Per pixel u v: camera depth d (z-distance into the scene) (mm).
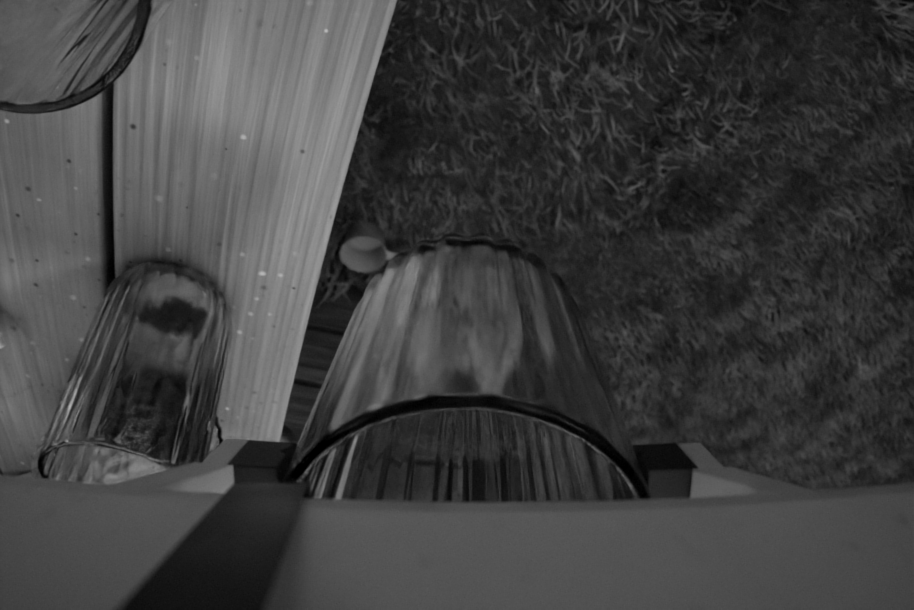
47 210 278
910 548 70
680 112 1182
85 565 66
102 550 70
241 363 356
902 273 1487
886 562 67
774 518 80
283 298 323
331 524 80
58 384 367
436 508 86
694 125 1201
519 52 1097
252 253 302
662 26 1064
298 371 1256
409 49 1071
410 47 1085
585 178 1283
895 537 72
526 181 1285
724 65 1114
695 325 1590
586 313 1547
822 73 1121
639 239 1390
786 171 1275
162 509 81
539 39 1081
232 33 228
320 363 1284
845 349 1683
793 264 1456
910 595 61
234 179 273
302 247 301
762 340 1583
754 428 1929
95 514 78
